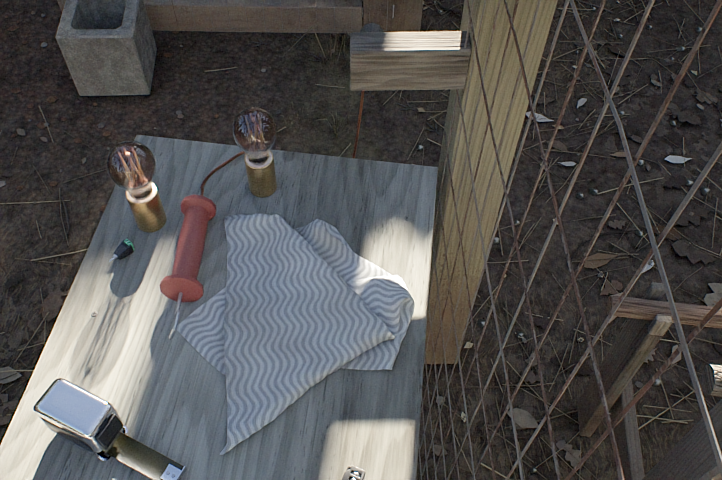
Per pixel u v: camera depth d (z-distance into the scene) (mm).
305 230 931
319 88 2007
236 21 2017
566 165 1832
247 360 826
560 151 1861
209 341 849
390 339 848
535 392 1461
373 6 1975
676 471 946
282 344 837
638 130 1918
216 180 1001
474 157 997
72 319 867
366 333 832
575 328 1559
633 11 2215
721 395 740
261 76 2032
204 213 925
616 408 1304
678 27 2170
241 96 1982
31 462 766
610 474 1374
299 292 878
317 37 1966
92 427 712
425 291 896
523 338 1535
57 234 1693
